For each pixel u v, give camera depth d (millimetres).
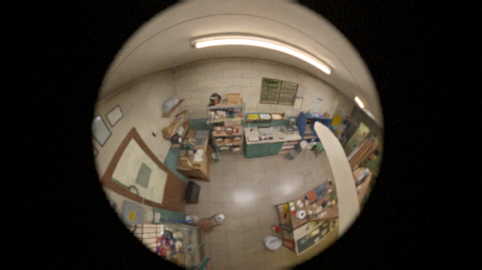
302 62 747
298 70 1526
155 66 552
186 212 1408
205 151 1998
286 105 2247
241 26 204
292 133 2389
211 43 324
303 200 1098
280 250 579
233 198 1861
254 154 2605
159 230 669
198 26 156
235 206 1700
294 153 2666
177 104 1592
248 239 992
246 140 2309
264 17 110
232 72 1613
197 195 1751
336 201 551
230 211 1595
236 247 808
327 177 1893
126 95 407
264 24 162
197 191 1779
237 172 2426
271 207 1624
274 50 603
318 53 251
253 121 2551
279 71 1602
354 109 2085
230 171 2446
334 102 2080
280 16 80
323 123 2678
